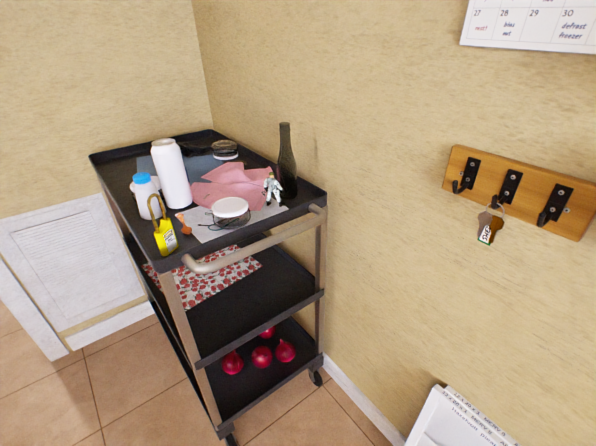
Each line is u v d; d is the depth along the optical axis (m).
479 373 0.717
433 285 0.730
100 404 1.265
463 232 0.620
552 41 0.406
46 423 1.210
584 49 0.386
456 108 0.545
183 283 1.093
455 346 0.745
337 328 1.174
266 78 0.955
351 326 1.089
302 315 1.386
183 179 0.805
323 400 1.267
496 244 0.576
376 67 0.640
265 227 0.749
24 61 0.963
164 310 0.997
